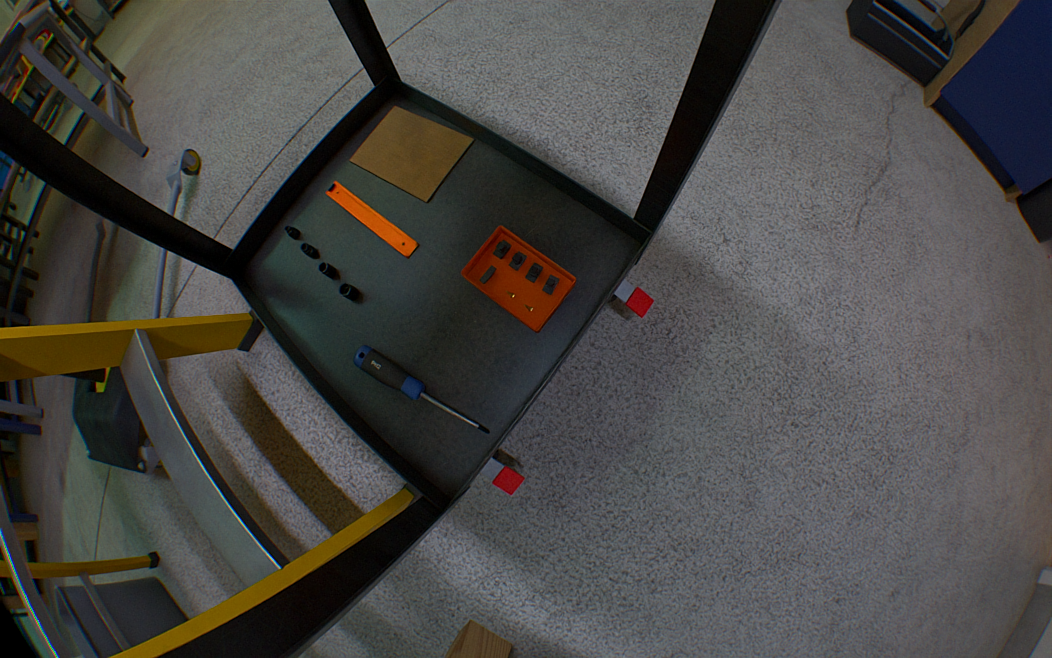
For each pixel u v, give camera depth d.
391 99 0.604
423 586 0.504
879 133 0.747
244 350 0.599
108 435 0.421
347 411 0.443
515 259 0.487
